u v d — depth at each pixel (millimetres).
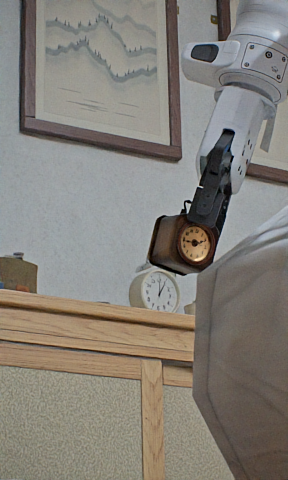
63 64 2785
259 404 639
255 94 1505
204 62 1525
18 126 2697
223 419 673
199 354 691
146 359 2464
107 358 2416
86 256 2692
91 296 2671
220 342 671
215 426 683
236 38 1529
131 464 2382
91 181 2750
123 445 2384
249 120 1484
